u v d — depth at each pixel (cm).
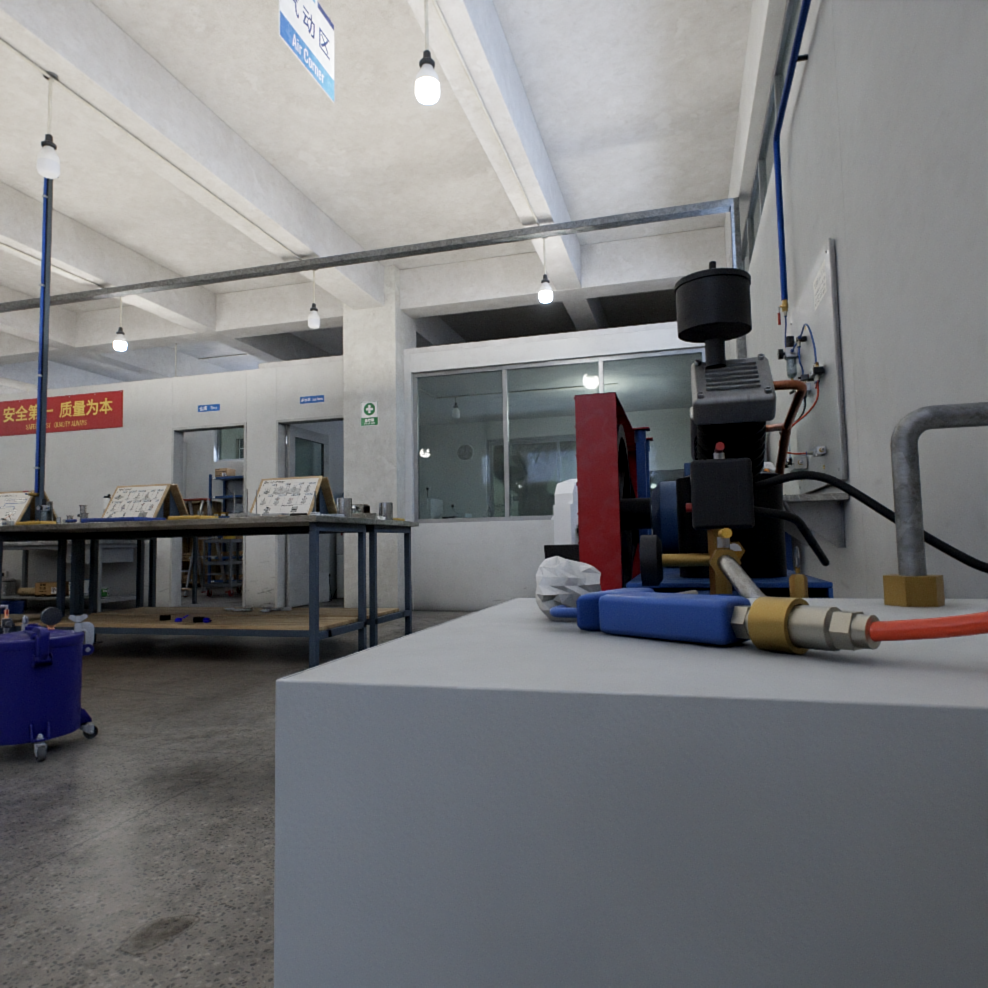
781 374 323.2
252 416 776.9
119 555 763.6
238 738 245.2
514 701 24.5
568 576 44.4
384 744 25.7
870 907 21.1
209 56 410.7
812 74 227.8
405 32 394.5
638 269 663.8
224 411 787.3
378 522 451.5
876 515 172.7
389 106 460.3
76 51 357.3
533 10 380.1
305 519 377.4
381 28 391.1
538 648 33.7
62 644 233.9
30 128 477.1
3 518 476.5
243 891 135.7
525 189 487.6
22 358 885.0
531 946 23.7
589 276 676.2
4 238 548.1
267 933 120.7
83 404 841.3
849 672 26.2
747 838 22.2
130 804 183.6
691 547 112.3
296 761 26.6
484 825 24.5
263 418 772.9
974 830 20.5
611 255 671.8
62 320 825.3
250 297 779.0
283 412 766.6
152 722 270.7
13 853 155.2
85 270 617.8
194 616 468.1
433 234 650.7
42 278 525.6
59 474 844.3
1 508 517.5
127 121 402.0
